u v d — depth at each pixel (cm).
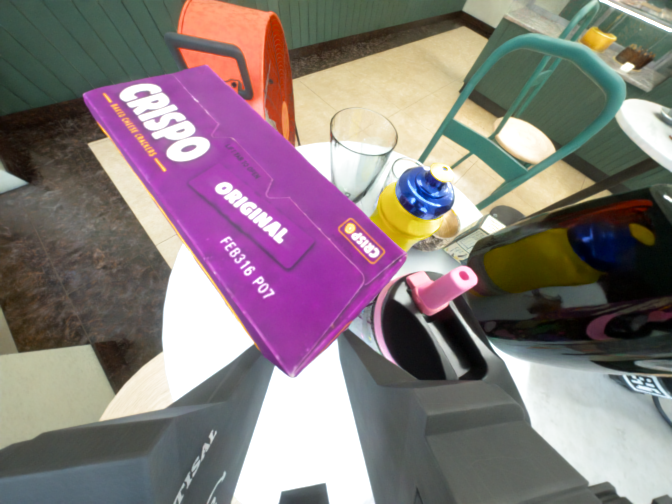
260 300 5.8
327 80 179.9
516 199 150.0
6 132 105.4
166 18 116.2
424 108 186.0
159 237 95.0
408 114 177.1
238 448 6.1
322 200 7.6
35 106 106.0
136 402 37.3
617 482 27.3
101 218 94.5
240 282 5.9
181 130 8.0
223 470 5.3
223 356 21.9
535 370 32.2
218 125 8.4
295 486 18.5
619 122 72.7
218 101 9.1
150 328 79.0
